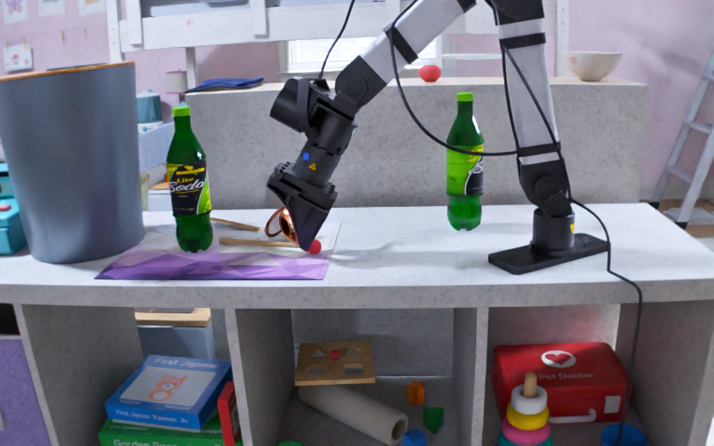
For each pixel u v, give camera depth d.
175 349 1.431
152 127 3.714
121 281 0.858
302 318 1.317
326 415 1.166
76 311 1.044
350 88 0.826
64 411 0.979
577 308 1.272
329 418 1.156
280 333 1.155
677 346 0.933
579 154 1.176
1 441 0.988
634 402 1.120
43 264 0.934
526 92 0.814
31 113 0.842
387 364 1.338
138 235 1.015
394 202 1.228
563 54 1.200
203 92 1.215
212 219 1.111
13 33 3.950
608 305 1.266
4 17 3.916
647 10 3.665
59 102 0.847
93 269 0.908
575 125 1.159
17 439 0.984
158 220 1.157
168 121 4.082
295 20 2.472
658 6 3.651
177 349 1.431
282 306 0.837
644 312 1.085
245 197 1.244
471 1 0.779
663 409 0.978
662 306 1.000
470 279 0.826
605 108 1.145
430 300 0.821
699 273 0.803
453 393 1.223
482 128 1.173
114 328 1.193
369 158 1.205
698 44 3.700
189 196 0.920
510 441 0.953
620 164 1.176
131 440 1.022
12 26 3.935
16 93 0.832
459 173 0.986
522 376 1.114
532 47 0.792
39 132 0.854
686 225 3.334
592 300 0.807
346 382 1.046
